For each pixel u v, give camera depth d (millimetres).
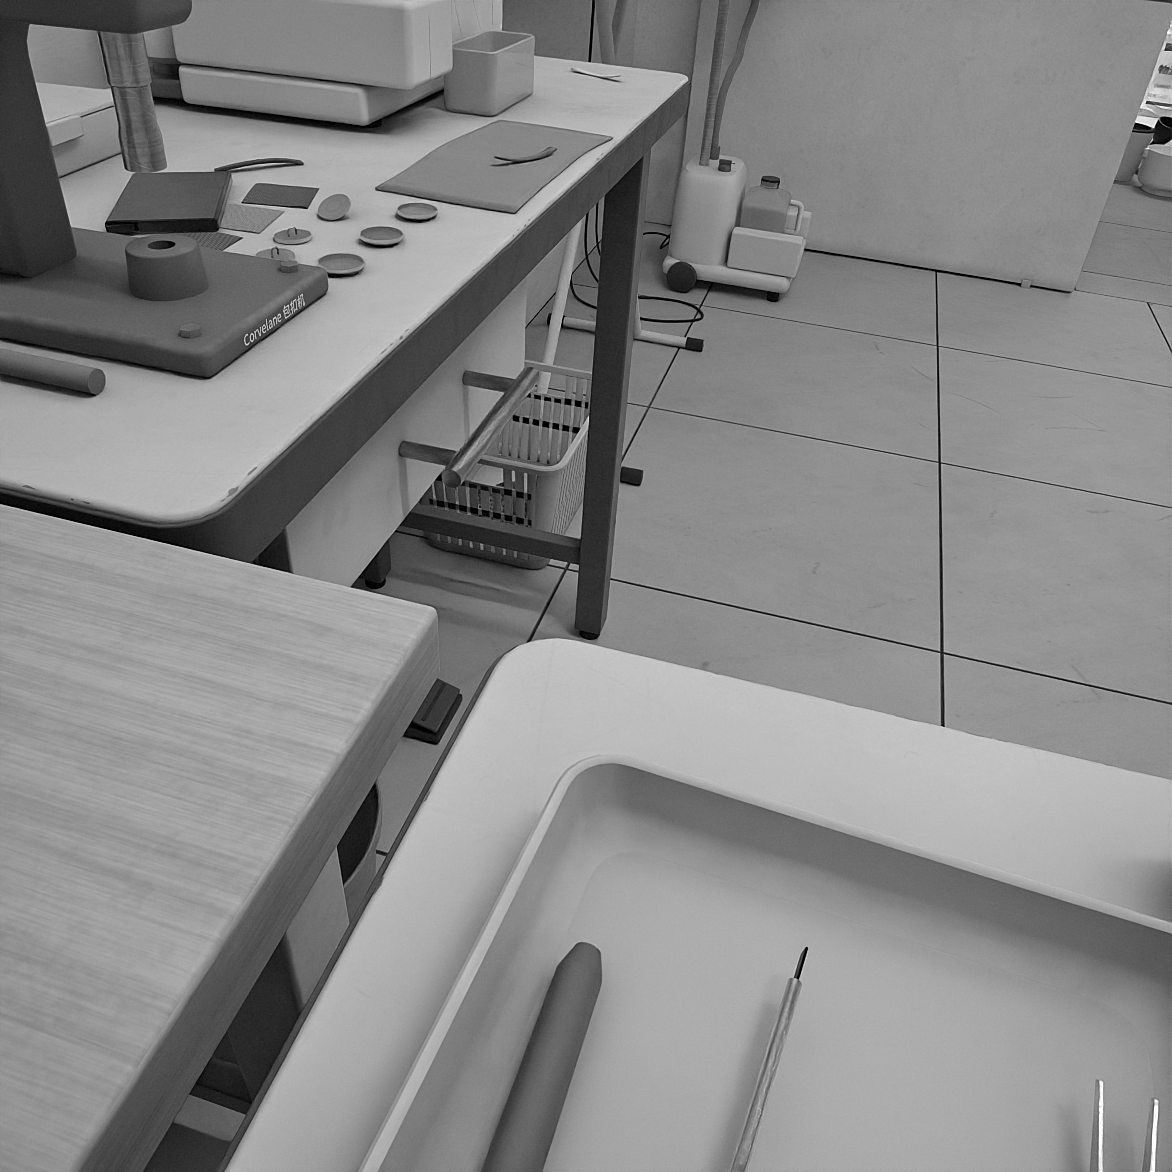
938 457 1957
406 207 604
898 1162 180
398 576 1540
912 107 2587
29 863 223
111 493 344
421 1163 171
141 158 413
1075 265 2703
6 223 438
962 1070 194
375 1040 196
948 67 2509
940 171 2660
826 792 256
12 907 214
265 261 489
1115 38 2371
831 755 266
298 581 311
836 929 219
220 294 453
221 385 412
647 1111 185
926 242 2778
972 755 269
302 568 462
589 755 261
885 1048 197
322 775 250
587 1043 195
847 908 222
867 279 2734
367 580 1504
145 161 414
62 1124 179
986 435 2039
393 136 748
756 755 264
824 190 2773
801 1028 200
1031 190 2624
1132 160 3772
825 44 2557
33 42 802
